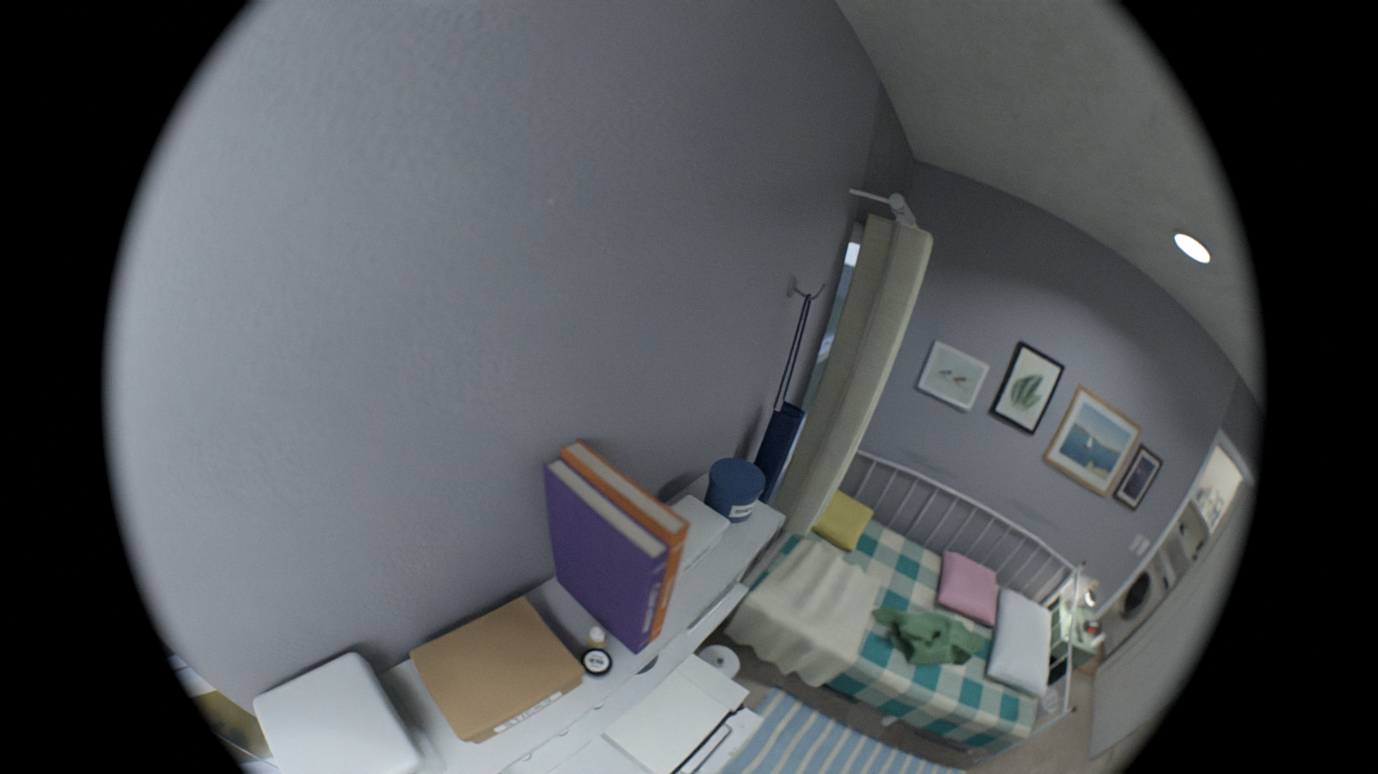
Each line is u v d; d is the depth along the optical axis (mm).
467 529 337
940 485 1732
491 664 290
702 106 344
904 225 761
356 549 229
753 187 486
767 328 717
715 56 315
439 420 274
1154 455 760
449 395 274
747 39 331
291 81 66
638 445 532
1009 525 1498
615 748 684
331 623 205
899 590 1529
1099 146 328
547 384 359
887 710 1113
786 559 1675
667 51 271
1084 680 923
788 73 422
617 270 368
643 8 222
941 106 702
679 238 418
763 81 393
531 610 365
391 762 124
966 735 834
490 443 328
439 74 149
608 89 255
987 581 1410
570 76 223
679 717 693
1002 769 669
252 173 78
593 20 202
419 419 257
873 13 401
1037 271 1163
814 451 1148
